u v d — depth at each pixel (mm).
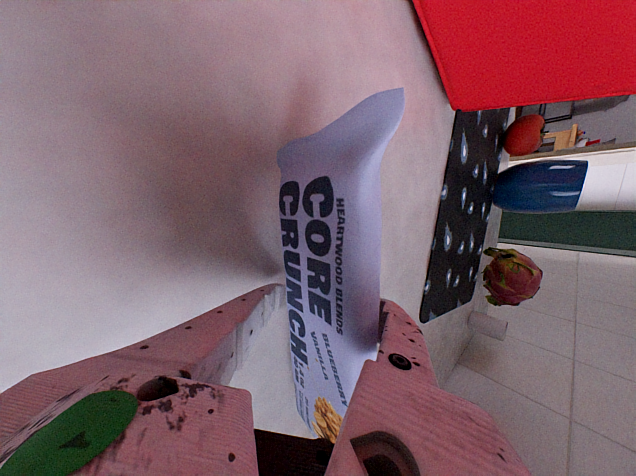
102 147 60
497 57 137
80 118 56
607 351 383
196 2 68
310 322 82
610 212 1294
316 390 89
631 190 1279
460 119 213
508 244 966
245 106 83
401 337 60
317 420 92
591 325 448
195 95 72
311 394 93
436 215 217
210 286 85
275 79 89
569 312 494
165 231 73
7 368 55
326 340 75
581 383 335
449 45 141
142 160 66
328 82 106
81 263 61
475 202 289
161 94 66
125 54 60
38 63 50
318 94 104
